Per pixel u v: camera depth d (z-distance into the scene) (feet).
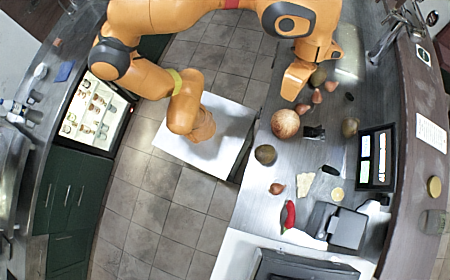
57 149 3.262
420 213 1.434
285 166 2.429
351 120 2.205
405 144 1.668
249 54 6.268
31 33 2.868
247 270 2.150
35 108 3.136
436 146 1.565
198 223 5.130
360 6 3.039
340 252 2.079
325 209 1.916
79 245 4.300
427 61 1.851
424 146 1.603
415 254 1.323
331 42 1.310
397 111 2.102
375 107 2.498
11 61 2.659
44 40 3.328
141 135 5.896
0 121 2.376
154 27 1.059
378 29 2.782
